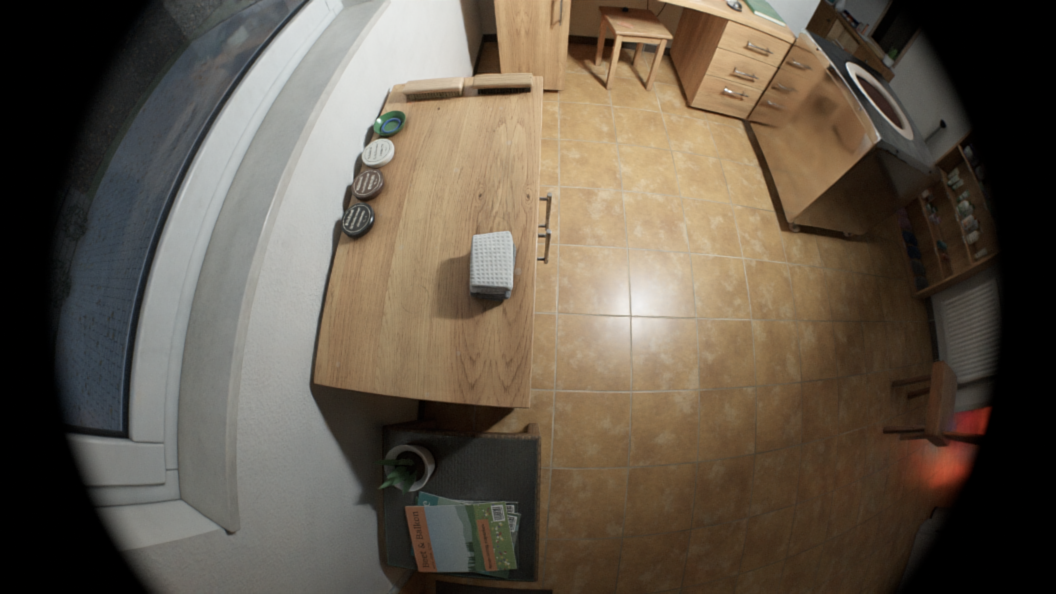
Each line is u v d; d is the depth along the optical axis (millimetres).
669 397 1297
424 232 646
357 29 569
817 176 1134
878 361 1265
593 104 1768
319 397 608
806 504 1086
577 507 1180
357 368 571
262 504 383
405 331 589
